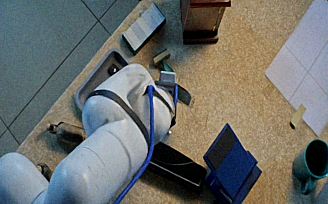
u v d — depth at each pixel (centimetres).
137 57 114.1
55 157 106.0
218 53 116.1
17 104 188.2
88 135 65.1
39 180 60.8
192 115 111.3
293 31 119.5
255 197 107.4
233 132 102.9
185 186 105.7
